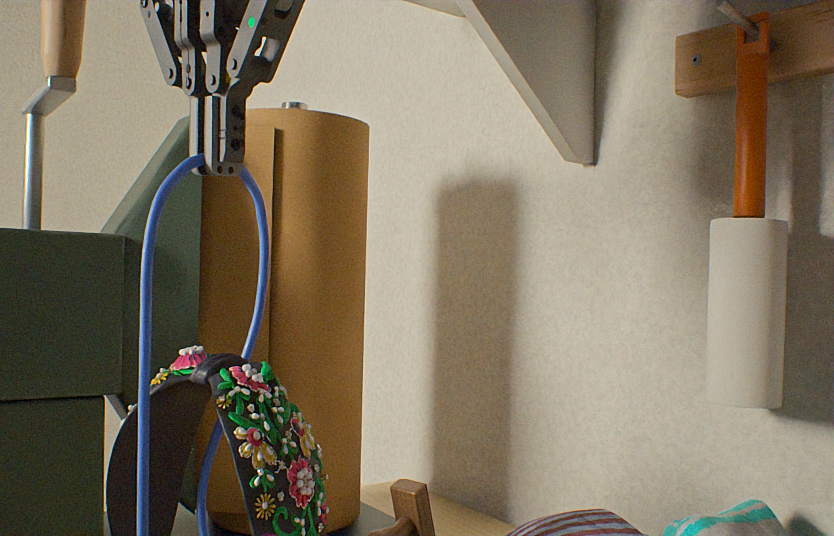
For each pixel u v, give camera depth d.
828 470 0.489
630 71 0.626
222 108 0.414
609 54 0.644
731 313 0.471
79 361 0.518
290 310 0.608
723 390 0.473
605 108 0.647
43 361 0.504
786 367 0.514
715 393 0.479
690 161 0.579
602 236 0.648
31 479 0.505
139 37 1.403
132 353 0.548
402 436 0.877
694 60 0.552
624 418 0.625
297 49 1.110
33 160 0.541
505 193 0.746
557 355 0.687
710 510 0.559
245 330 0.605
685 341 0.580
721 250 0.479
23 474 0.502
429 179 0.846
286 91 1.135
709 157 0.566
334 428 0.628
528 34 0.606
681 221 0.585
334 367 0.627
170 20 0.446
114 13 1.374
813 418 0.498
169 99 1.440
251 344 0.471
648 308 0.608
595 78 0.657
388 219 0.909
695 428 0.571
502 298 0.747
